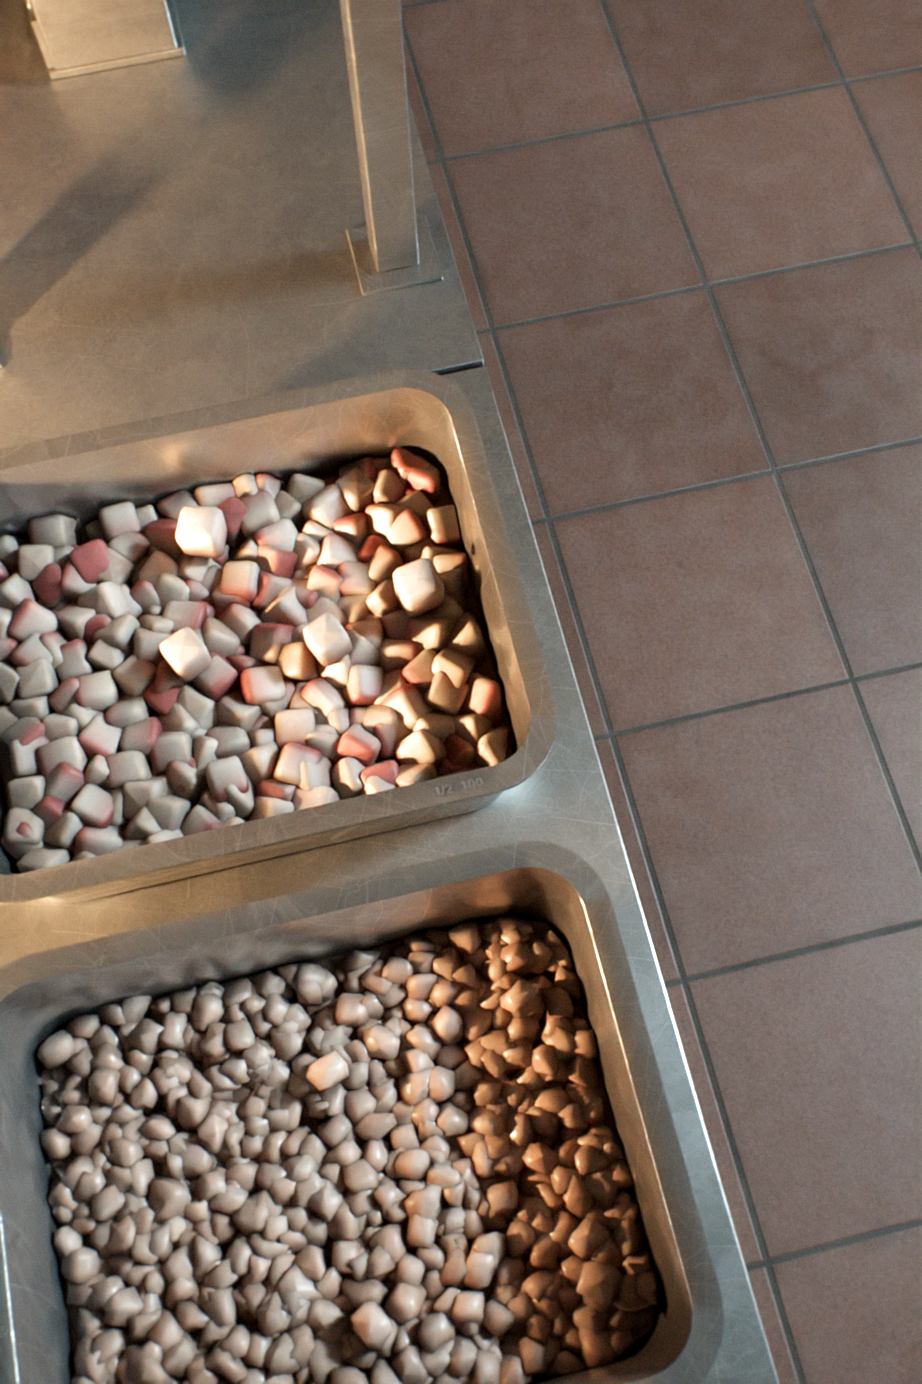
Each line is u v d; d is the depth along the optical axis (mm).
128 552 846
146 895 817
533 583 890
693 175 2026
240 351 958
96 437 816
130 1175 718
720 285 1953
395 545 850
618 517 1817
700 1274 646
